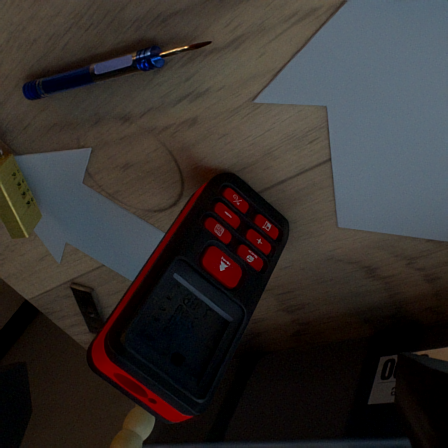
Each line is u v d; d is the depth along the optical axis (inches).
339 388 12.60
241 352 16.21
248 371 15.54
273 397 13.97
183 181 12.26
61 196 14.43
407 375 3.72
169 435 15.90
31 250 17.03
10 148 13.97
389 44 8.40
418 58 8.37
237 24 9.22
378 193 10.35
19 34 11.28
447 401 3.15
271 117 10.21
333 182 10.63
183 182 12.28
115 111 11.67
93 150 12.78
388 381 11.74
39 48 11.32
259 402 14.20
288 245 12.35
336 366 13.21
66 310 18.85
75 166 13.37
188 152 11.64
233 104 10.35
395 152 9.62
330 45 8.78
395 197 10.26
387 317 12.66
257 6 8.87
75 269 16.76
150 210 13.43
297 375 13.95
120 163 12.71
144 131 11.73
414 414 3.61
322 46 8.85
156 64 10.01
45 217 15.40
